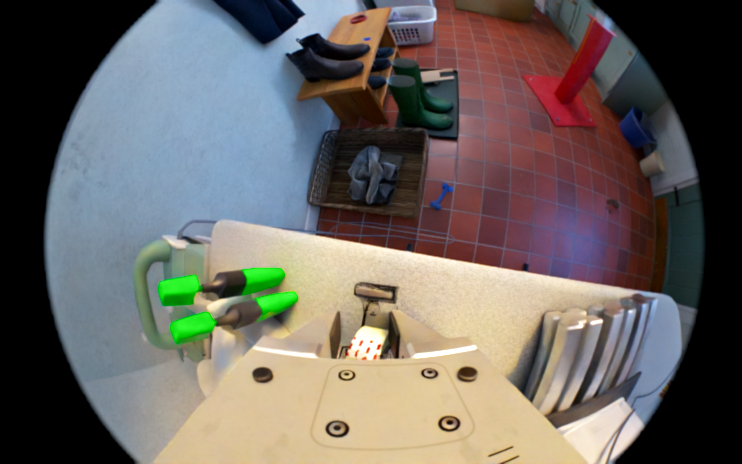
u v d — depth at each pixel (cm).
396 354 9.4
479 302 14.1
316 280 18.3
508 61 81.7
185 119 34.5
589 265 70.8
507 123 86.7
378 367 5.2
